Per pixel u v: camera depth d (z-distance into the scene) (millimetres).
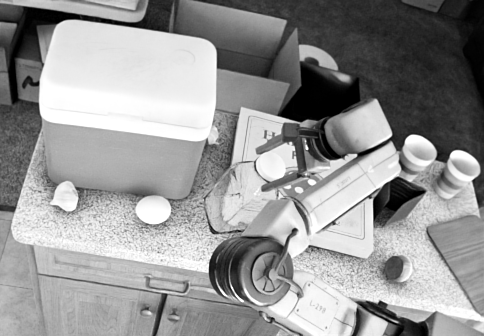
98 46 1076
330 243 1295
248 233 744
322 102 2525
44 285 1427
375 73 3144
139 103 1038
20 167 2387
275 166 991
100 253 1235
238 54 2362
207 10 2189
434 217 1441
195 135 1108
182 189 1270
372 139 784
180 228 1271
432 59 3342
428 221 1430
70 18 2882
